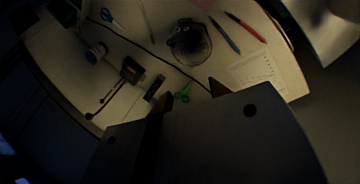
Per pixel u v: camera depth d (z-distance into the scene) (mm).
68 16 354
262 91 58
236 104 59
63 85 439
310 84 375
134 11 363
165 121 71
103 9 389
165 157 51
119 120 542
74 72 493
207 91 502
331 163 151
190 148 51
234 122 52
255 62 343
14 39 276
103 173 53
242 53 343
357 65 173
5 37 221
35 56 370
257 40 299
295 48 553
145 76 569
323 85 312
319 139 235
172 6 318
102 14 407
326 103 271
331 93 265
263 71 351
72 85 468
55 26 482
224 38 334
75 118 420
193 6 301
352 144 114
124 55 529
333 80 273
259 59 332
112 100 562
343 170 100
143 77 580
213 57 389
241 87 426
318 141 234
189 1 294
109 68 616
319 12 199
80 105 461
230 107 60
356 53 181
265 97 54
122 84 567
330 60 260
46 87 375
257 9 246
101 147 73
